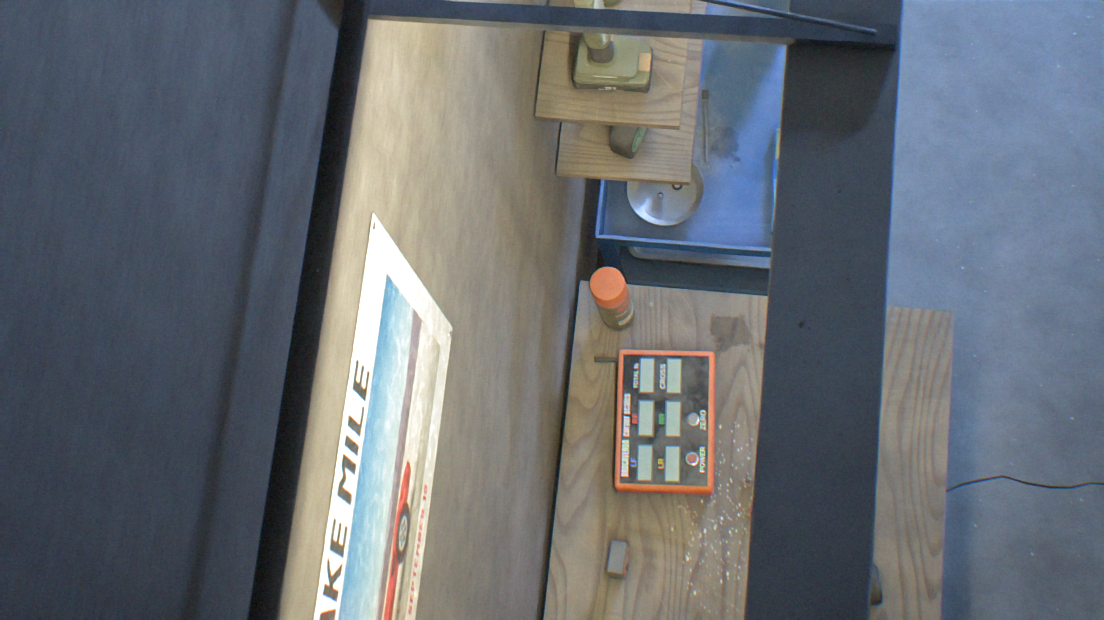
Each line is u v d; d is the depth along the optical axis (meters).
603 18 2.023
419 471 2.573
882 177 1.935
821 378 1.878
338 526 2.168
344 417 2.164
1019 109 4.781
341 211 2.103
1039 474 4.481
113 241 1.456
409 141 2.404
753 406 3.758
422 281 2.527
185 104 1.594
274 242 1.865
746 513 3.691
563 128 3.602
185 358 1.632
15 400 1.300
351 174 2.136
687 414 3.727
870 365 1.874
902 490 3.658
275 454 1.757
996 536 4.450
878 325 1.886
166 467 1.603
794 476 1.850
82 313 1.406
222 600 1.773
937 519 3.630
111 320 1.462
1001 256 4.666
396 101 2.323
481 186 2.889
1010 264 4.656
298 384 1.774
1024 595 4.397
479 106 2.836
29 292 1.312
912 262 4.697
